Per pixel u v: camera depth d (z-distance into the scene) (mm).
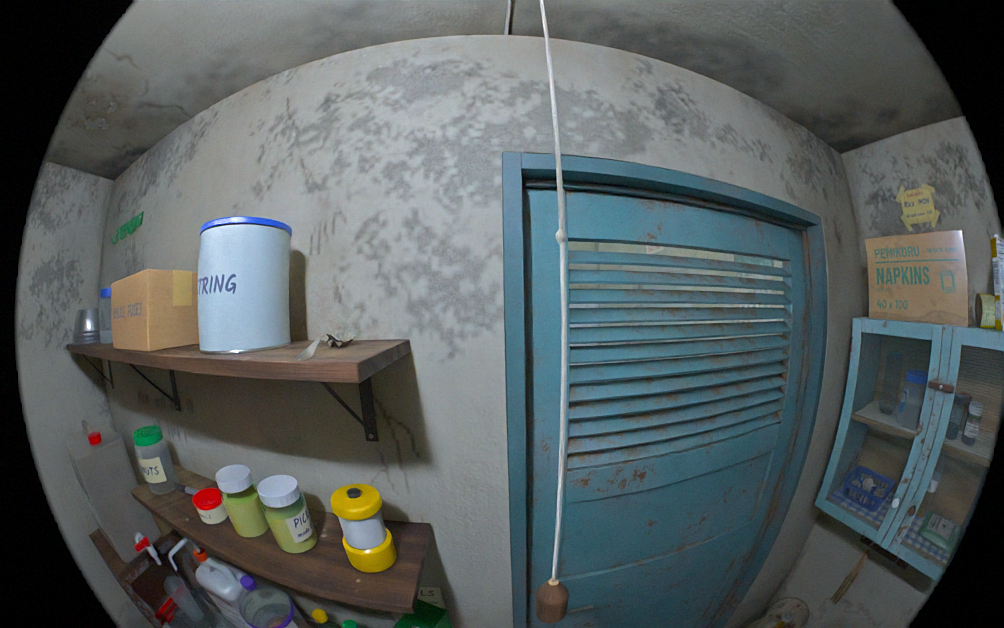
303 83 410
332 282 449
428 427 476
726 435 604
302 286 444
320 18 293
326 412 460
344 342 362
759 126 498
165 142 362
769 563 605
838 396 574
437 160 451
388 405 468
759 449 615
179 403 418
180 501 306
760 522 645
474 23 402
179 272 308
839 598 282
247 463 448
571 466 569
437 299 465
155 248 390
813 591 453
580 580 592
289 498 338
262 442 450
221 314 267
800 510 595
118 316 227
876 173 399
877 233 464
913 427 224
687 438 607
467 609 508
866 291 549
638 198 545
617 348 580
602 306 3267
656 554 620
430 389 472
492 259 468
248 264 288
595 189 522
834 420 580
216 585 317
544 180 510
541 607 151
